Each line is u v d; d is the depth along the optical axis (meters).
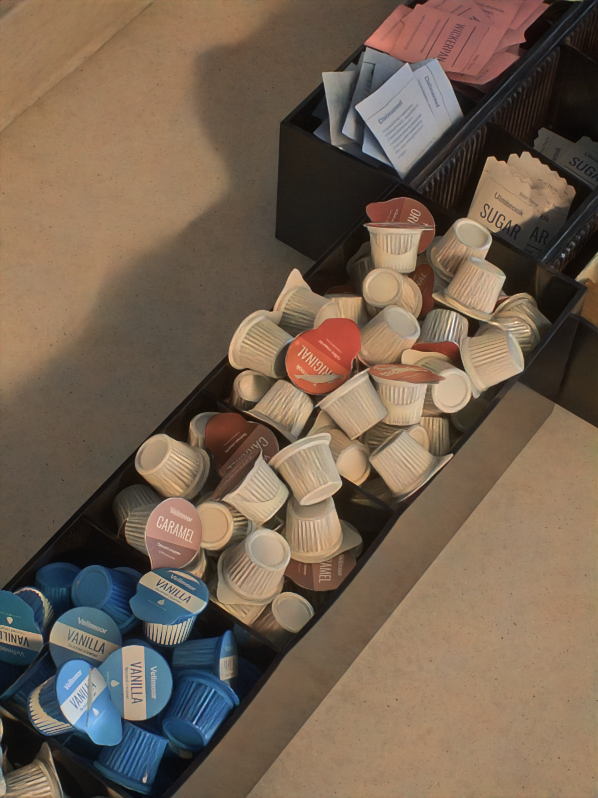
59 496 1.037
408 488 0.896
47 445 1.058
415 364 0.949
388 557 0.916
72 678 0.801
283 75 1.254
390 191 1.020
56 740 0.811
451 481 0.948
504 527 1.037
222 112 1.230
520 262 1.000
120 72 1.249
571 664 0.985
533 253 1.101
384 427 0.931
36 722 0.804
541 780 0.943
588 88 1.152
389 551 0.911
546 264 0.992
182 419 0.930
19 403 1.076
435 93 1.066
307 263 1.151
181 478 0.895
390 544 0.905
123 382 1.088
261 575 0.860
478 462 0.981
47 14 1.193
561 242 1.052
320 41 1.276
